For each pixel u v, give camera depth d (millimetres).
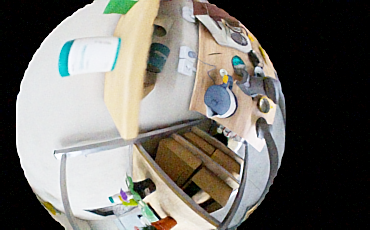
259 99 173
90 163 371
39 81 85
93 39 75
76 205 418
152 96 408
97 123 321
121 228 811
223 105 252
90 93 256
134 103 111
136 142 394
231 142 852
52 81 136
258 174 382
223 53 290
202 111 552
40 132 151
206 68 442
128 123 119
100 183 474
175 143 486
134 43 72
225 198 171
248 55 134
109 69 139
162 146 486
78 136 288
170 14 186
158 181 275
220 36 181
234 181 207
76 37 104
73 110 240
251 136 262
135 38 68
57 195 240
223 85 236
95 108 292
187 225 151
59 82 160
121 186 624
